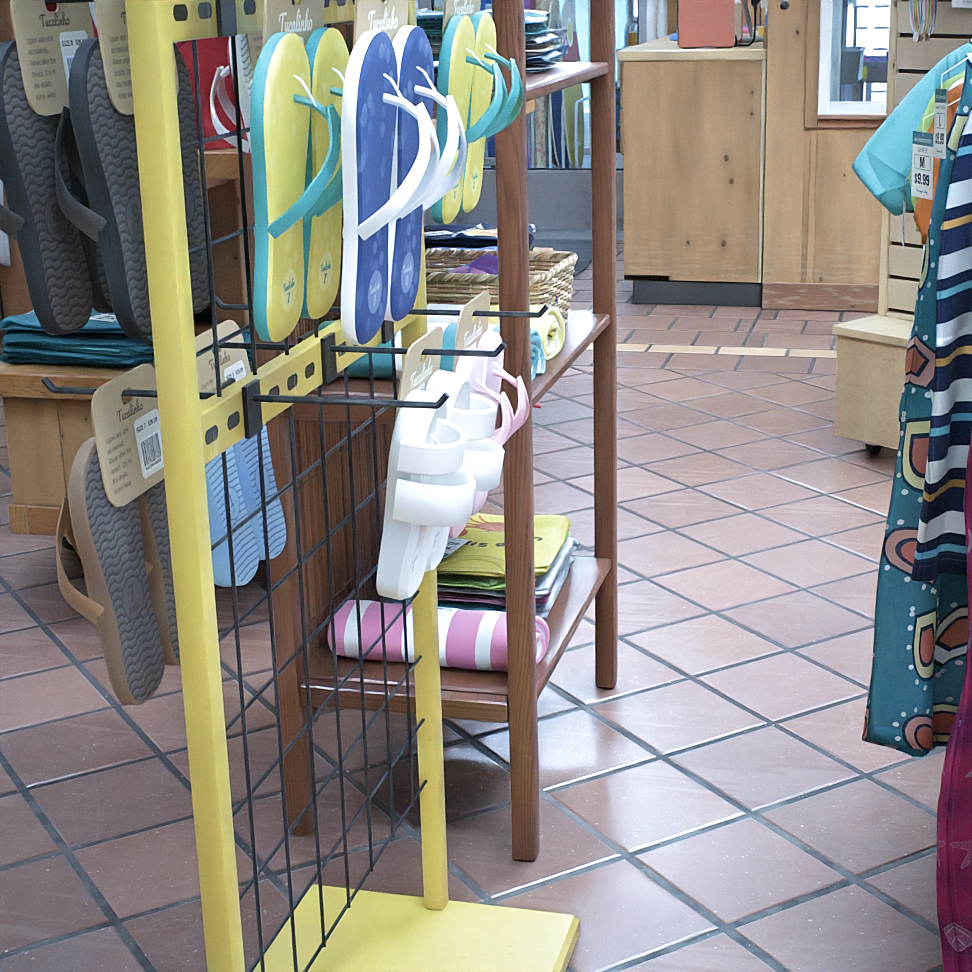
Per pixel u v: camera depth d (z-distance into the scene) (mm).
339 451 2323
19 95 1248
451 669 2192
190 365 1225
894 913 2009
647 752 2437
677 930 1988
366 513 2446
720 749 2441
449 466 1436
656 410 4279
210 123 2812
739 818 2247
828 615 2924
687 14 5344
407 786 2356
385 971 1869
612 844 2190
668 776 2364
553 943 1914
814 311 5414
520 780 2114
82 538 1318
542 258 2420
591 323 2410
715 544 3292
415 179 1191
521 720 2089
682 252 5513
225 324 1562
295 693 2161
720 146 5382
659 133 5419
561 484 3696
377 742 2492
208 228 1270
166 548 1438
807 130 5276
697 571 3151
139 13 1146
